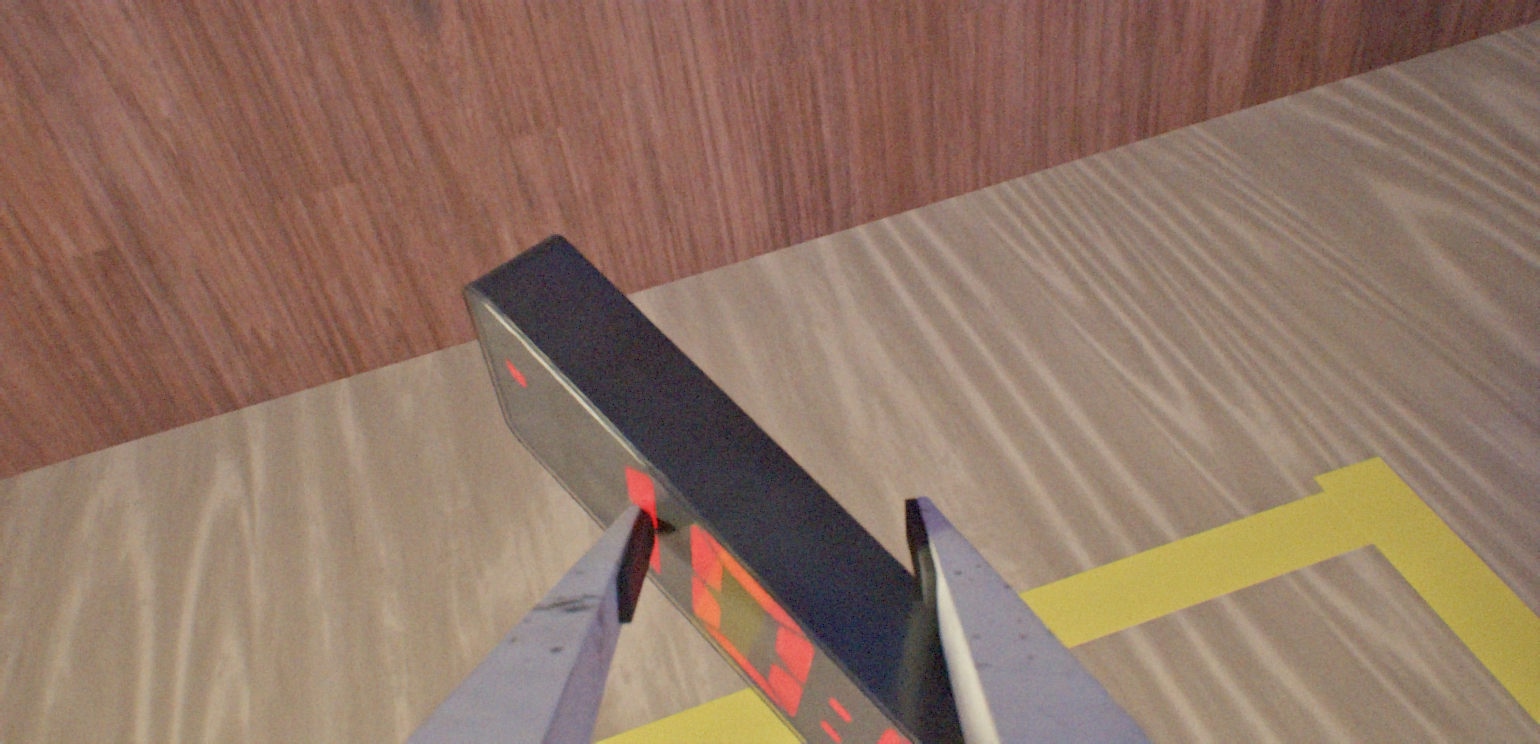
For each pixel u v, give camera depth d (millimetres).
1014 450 469
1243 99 611
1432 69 618
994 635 156
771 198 562
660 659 420
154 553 488
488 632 438
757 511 190
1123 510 442
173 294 505
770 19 511
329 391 546
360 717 420
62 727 433
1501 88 599
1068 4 550
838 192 571
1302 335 495
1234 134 600
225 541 488
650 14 495
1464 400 460
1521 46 622
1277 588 411
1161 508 440
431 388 539
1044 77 568
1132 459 458
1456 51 627
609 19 491
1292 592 409
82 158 463
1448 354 477
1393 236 531
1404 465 441
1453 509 425
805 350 526
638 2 490
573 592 176
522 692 145
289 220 501
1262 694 384
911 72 546
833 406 499
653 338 203
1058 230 564
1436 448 445
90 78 448
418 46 475
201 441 533
